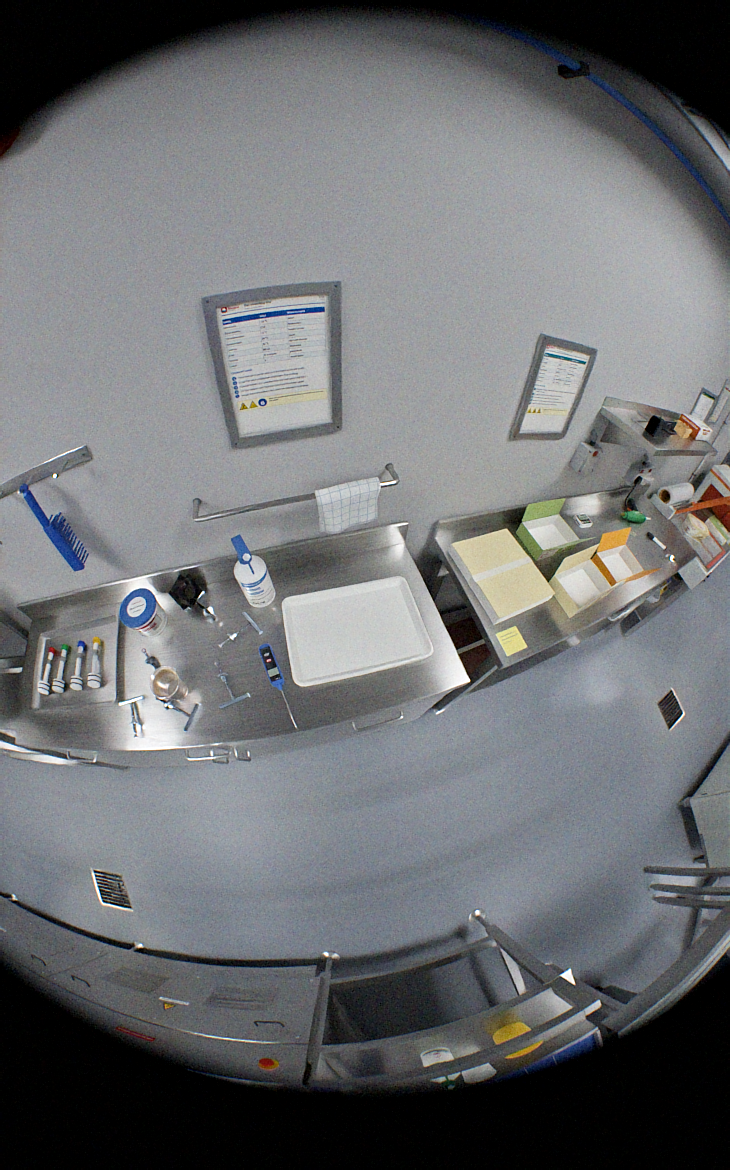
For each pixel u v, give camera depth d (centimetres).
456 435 79.7
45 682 60.7
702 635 170.3
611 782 114.1
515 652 82.1
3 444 37.3
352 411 66.6
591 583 97.8
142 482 62.0
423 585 96.5
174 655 77.4
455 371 64.5
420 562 123.4
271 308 43.9
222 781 121.0
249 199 26.5
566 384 72.8
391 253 40.6
